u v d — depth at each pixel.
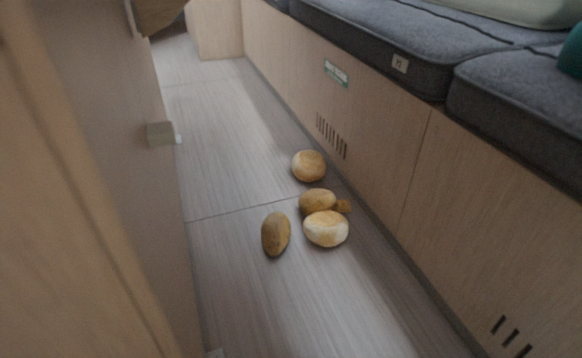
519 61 0.447
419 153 0.614
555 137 0.368
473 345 0.577
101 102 0.230
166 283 0.341
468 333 0.583
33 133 0.163
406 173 0.665
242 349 0.586
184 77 1.610
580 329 0.393
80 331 0.260
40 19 0.145
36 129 0.162
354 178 0.889
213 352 0.577
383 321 0.630
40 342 0.251
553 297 0.419
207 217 0.849
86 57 0.214
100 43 0.269
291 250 0.766
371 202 0.828
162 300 0.296
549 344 0.437
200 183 0.958
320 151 1.071
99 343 0.277
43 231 0.197
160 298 0.289
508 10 0.610
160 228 0.389
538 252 0.427
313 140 1.109
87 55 0.218
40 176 0.177
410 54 0.559
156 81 0.972
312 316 0.638
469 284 0.560
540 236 0.420
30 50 0.143
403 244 0.730
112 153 0.231
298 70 1.111
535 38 0.565
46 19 0.153
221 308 0.649
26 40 0.140
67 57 0.174
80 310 0.246
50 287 0.223
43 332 0.246
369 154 0.788
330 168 1.022
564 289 0.403
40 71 0.149
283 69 1.258
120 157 0.255
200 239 0.790
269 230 0.738
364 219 0.848
